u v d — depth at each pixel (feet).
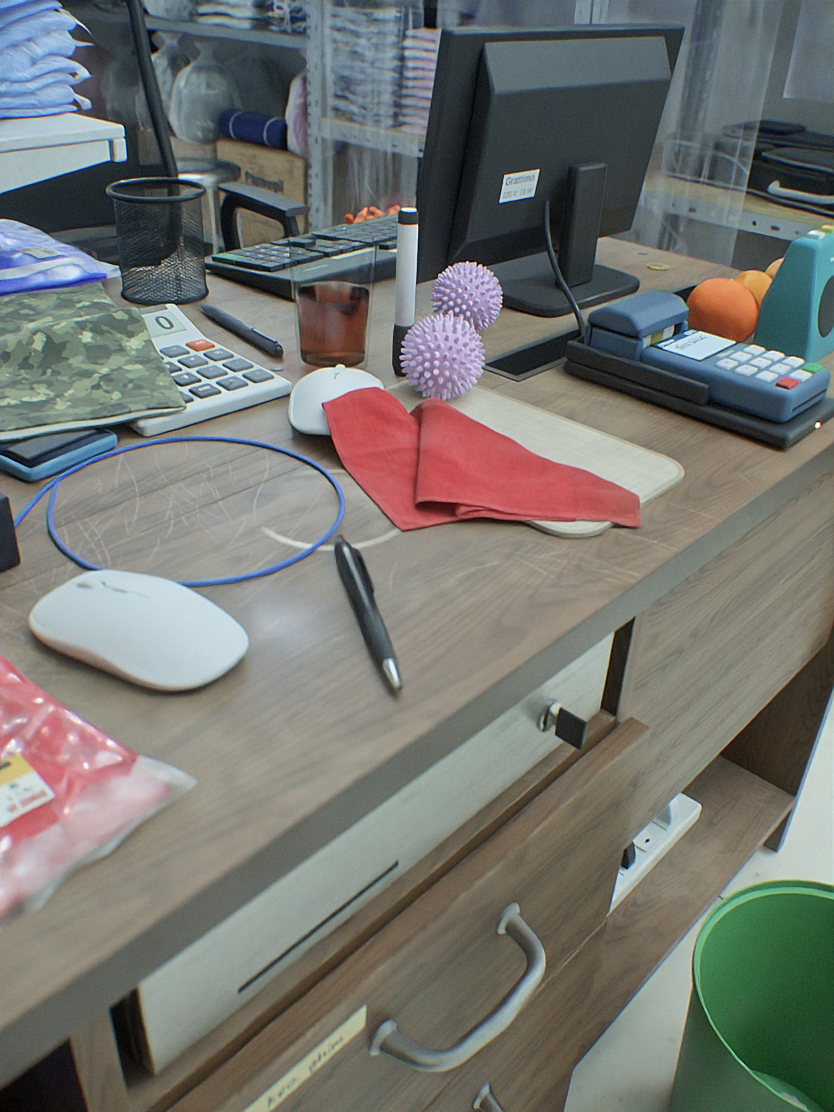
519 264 3.519
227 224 6.062
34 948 1.144
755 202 7.123
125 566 1.835
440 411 2.274
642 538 2.004
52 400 2.336
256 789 1.375
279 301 3.177
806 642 3.660
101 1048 1.314
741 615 2.931
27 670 1.570
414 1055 1.761
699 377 2.492
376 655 1.609
